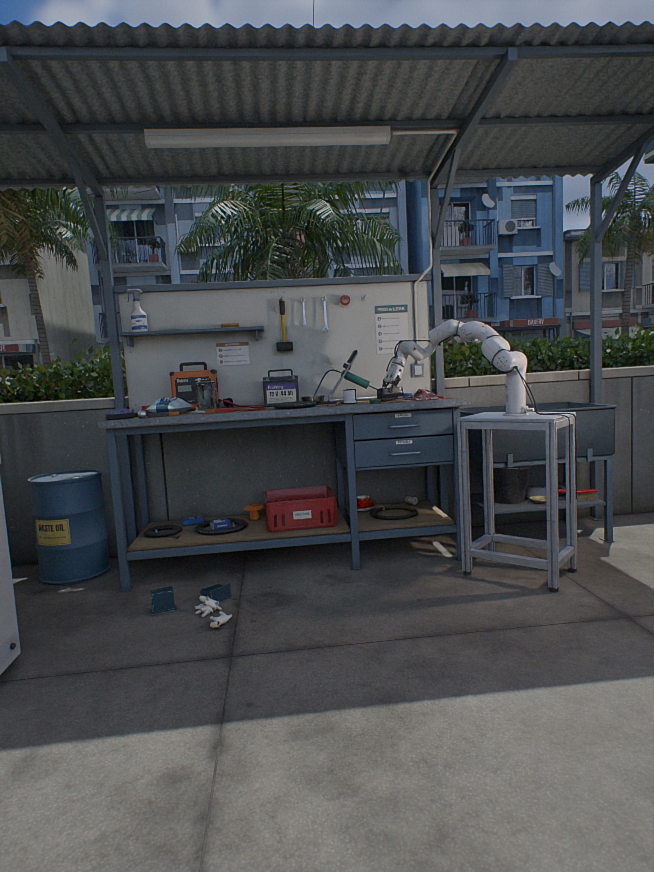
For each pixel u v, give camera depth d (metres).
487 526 3.146
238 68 2.408
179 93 2.558
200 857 1.303
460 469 2.877
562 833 1.314
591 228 3.648
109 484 3.548
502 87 2.675
